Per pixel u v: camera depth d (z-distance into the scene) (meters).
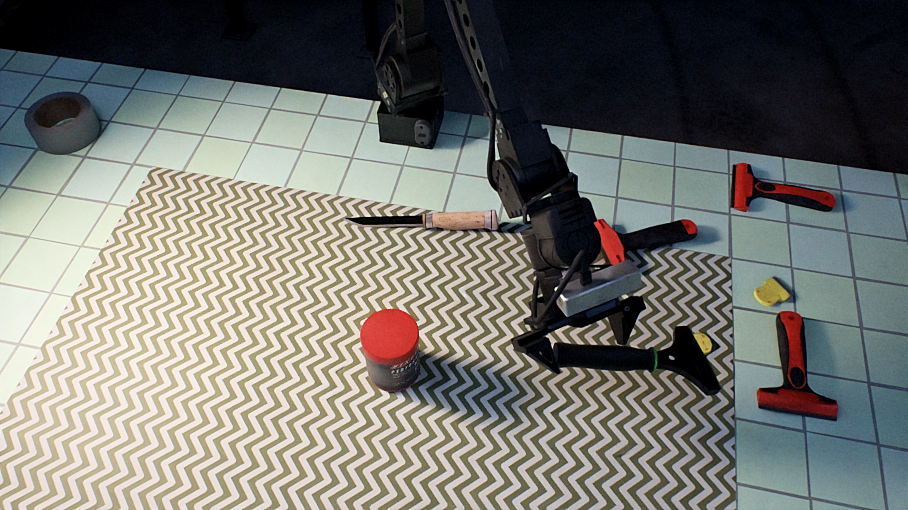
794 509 0.938
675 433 0.998
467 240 1.197
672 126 2.469
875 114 2.498
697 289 1.137
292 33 2.778
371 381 1.041
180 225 1.218
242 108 1.388
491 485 0.957
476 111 2.518
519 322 1.104
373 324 0.990
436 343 1.083
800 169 1.287
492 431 1.001
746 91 2.571
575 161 1.302
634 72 2.635
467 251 1.183
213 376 1.053
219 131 1.351
